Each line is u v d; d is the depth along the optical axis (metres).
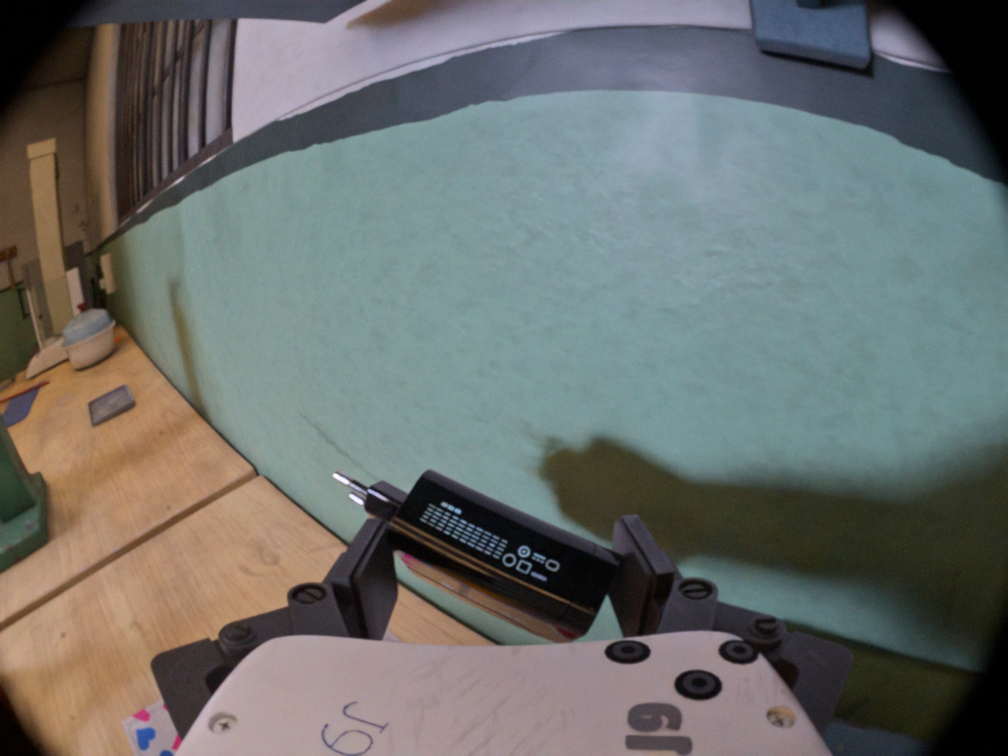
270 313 0.346
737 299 0.136
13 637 0.202
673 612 0.085
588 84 0.133
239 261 0.355
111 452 0.543
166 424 0.629
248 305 0.371
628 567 0.118
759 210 0.118
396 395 0.275
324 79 0.207
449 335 0.228
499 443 0.236
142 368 0.878
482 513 0.130
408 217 0.213
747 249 0.126
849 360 0.115
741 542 0.168
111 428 0.613
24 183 1.517
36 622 0.232
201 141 0.441
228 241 0.359
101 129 0.985
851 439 0.122
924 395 0.096
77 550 0.343
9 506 0.314
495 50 0.145
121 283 1.071
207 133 0.501
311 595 0.097
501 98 0.156
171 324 0.628
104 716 0.183
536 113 0.151
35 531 0.318
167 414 0.661
